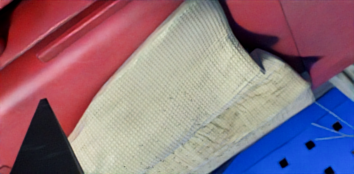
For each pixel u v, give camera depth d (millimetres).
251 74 321
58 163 87
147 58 294
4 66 291
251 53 341
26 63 284
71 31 272
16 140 307
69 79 286
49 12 291
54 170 86
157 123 315
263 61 360
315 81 447
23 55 287
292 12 339
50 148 93
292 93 375
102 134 310
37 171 87
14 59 290
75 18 283
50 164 88
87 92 303
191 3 276
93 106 302
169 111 317
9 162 322
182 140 330
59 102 298
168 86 313
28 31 292
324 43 396
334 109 634
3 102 282
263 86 383
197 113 326
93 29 276
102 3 280
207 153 398
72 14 285
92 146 313
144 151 316
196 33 298
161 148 320
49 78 280
